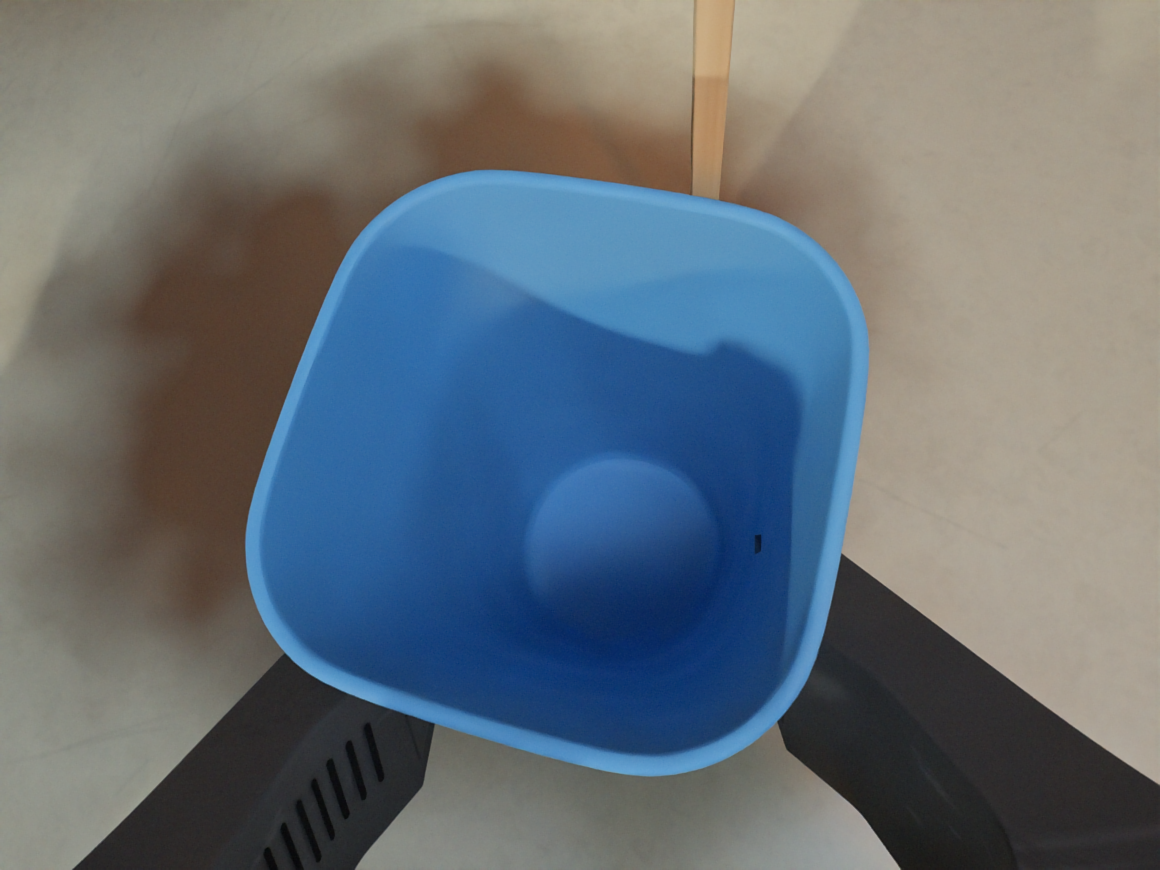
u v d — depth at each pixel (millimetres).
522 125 214
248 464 194
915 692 84
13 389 210
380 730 99
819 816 155
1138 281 178
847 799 99
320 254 210
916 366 179
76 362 210
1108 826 67
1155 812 68
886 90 202
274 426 196
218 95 232
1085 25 200
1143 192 185
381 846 164
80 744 179
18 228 227
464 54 224
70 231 224
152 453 199
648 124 209
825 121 202
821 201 195
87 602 189
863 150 198
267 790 81
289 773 85
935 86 201
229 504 192
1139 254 180
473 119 217
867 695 89
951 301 183
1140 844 65
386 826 103
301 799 87
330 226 212
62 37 248
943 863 81
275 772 83
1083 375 174
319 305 205
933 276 185
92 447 202
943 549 167
